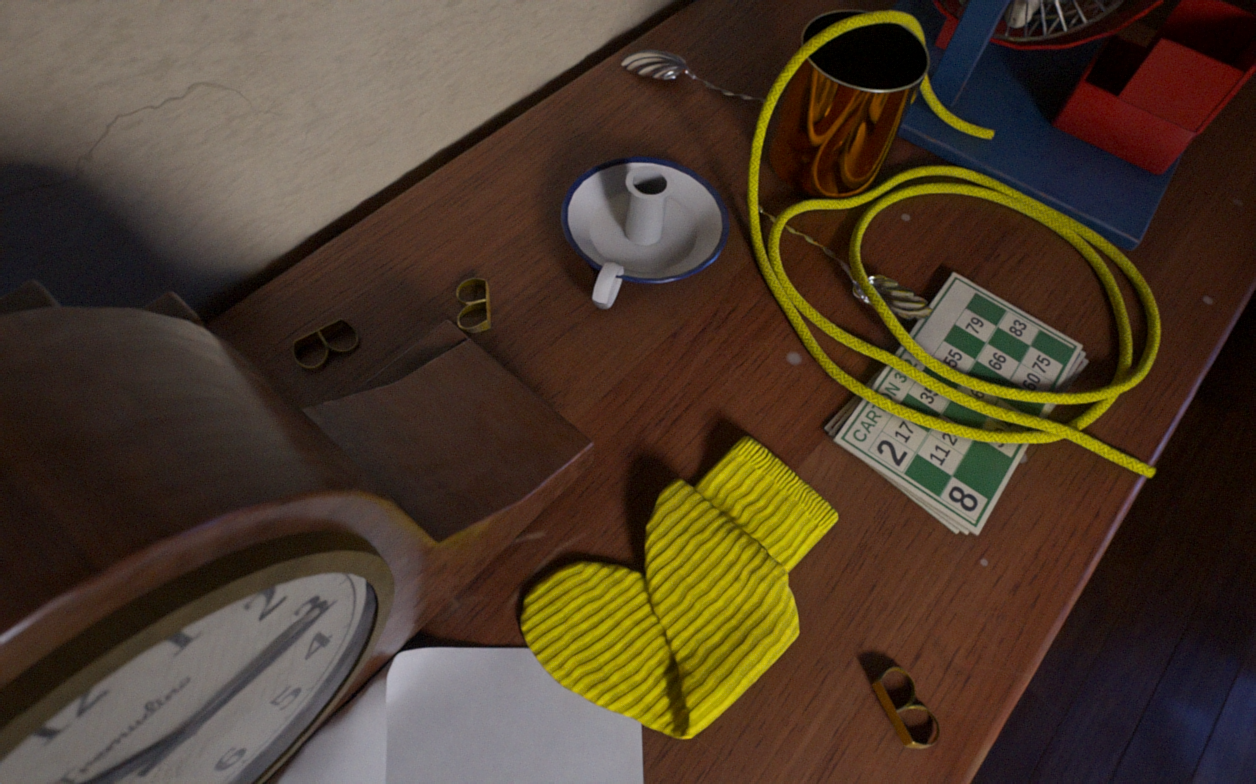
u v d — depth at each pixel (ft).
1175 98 1.681
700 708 1.157
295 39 1.349
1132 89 1.720
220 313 1.610
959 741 1.196
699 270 1.574
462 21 1.621
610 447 1.418
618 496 1.370
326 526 0.753
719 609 1.238
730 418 1.463
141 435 0.646
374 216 1.663
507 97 1.886
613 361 1.512
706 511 1.304
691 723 1.148
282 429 0.769
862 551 1.345
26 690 0.537
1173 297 1.683
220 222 1.468
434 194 1.705
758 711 1.202
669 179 1.565
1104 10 1.624
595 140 1.820
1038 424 1.446
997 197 1.782
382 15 1.458
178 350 0.769
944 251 1.710
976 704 1.226
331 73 1.451
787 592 1.239
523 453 1.229
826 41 1.518
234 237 1.516
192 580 0.618
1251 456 5.024
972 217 1.768
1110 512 1.411
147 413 0.667
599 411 1.454
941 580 1.327
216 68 1.271
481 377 1.310
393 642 1.120
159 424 0.663
